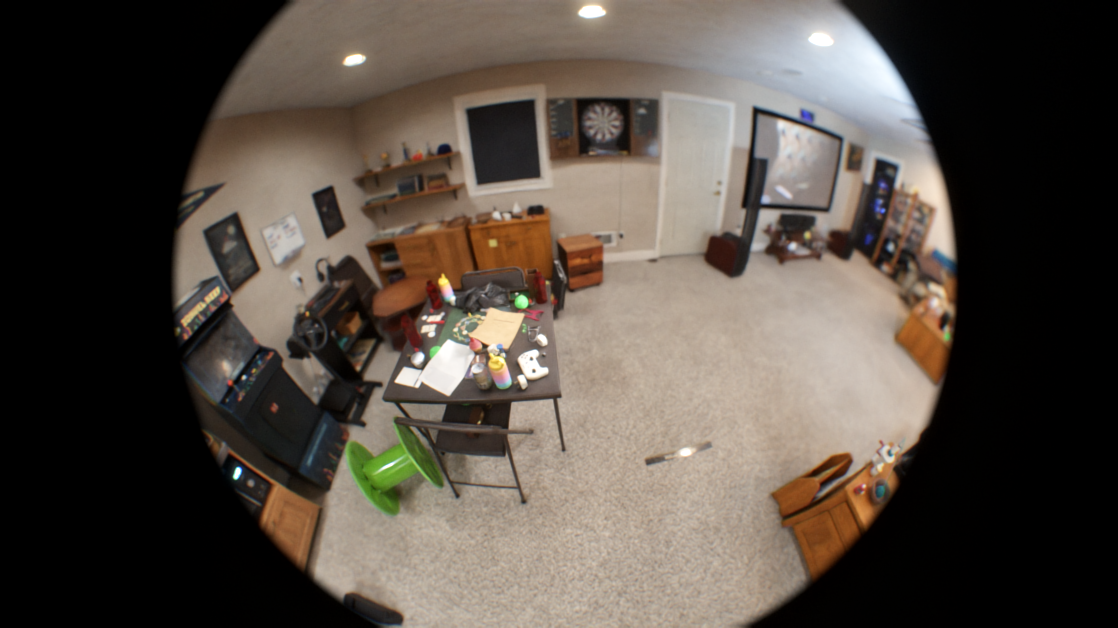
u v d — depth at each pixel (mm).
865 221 3187
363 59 1078
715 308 2479
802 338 1925
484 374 1014
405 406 1691
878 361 1395
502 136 2561
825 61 905
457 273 2867
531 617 573
